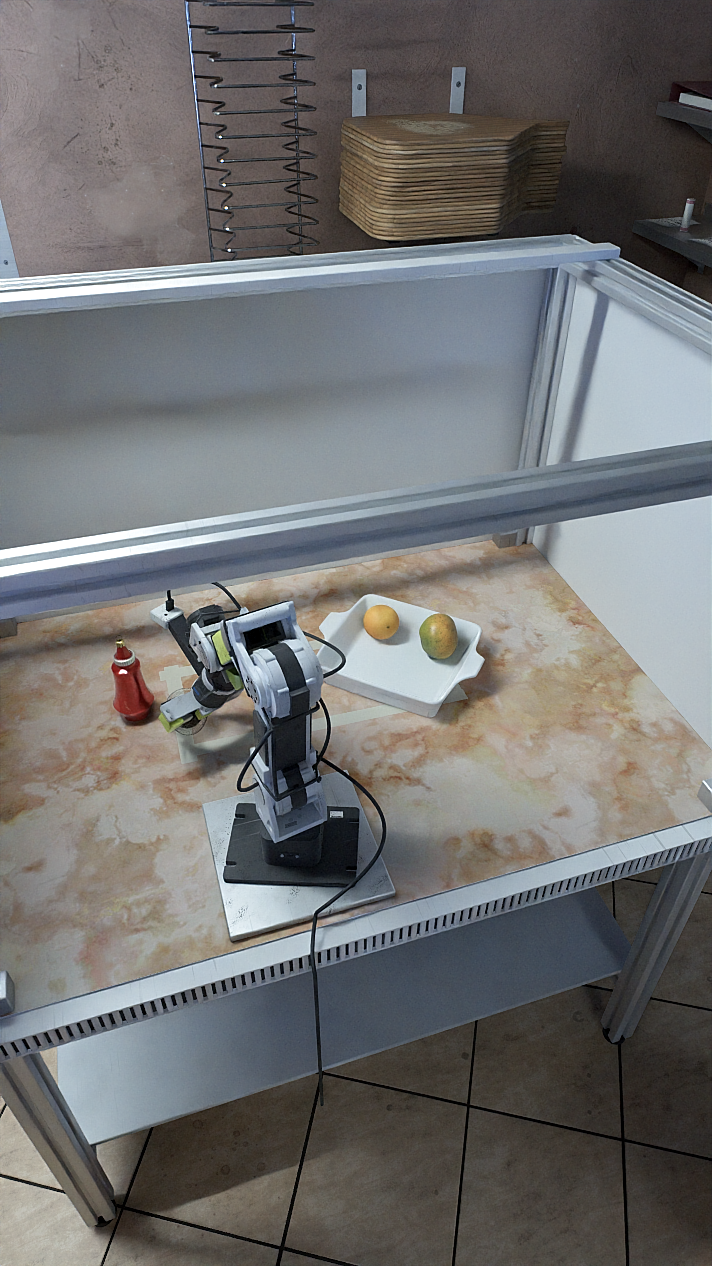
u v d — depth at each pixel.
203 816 1.201
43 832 1.177
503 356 1.516
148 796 1.229
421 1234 1.481
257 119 1.929
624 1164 1.572
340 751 1.302
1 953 1.034
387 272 1.200
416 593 1.628
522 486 0.736
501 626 1.550
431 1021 1.542
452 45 1.959
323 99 1.946
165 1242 1.468
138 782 1.250
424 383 1.500
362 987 1.592
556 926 1.696
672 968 1.876
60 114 1.809
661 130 2.235
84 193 1.915
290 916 1.065
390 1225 1.491
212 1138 1.598
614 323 1.344
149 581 0.665
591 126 2.172
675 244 2.209
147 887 1.109
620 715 1.369
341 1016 1.548
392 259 1.303
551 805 1.222
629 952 1.576
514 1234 1.482
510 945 1.662
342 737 1.326
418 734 1.332
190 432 1.419
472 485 0.738
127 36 1.762
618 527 1.445
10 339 1.240
